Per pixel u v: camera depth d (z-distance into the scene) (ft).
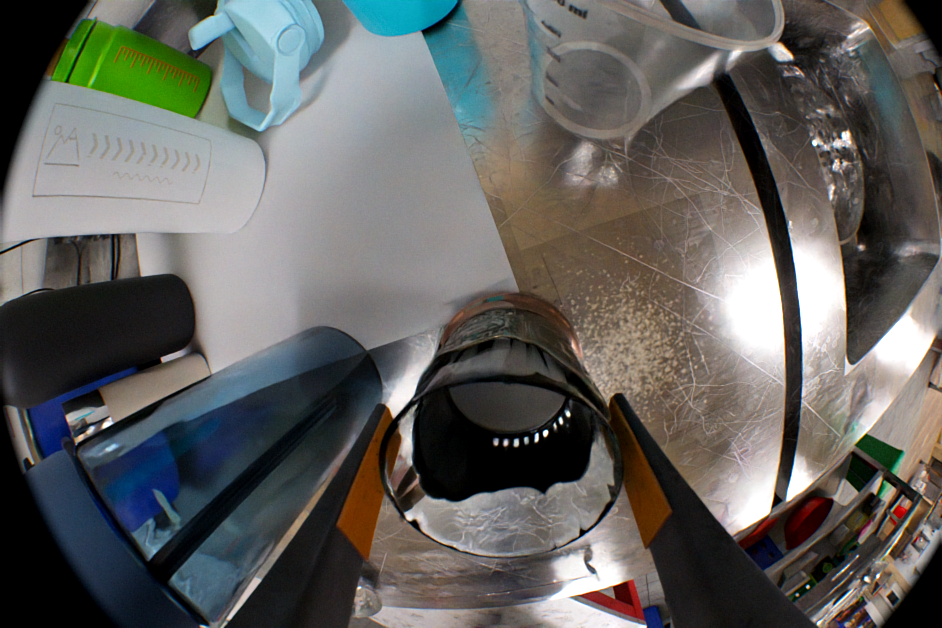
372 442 0.263
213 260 0.604
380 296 0.582
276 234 0.582
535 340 0.334
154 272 0.634
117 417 0.298
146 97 0.330
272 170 0.564
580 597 1.094
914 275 0.531
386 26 0.456
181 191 0.347
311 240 0.578
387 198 0.557
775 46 0.847
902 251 0.717
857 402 0.535
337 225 0.570
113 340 0.329
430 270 0.569
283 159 0.559
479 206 0.549
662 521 0.176
